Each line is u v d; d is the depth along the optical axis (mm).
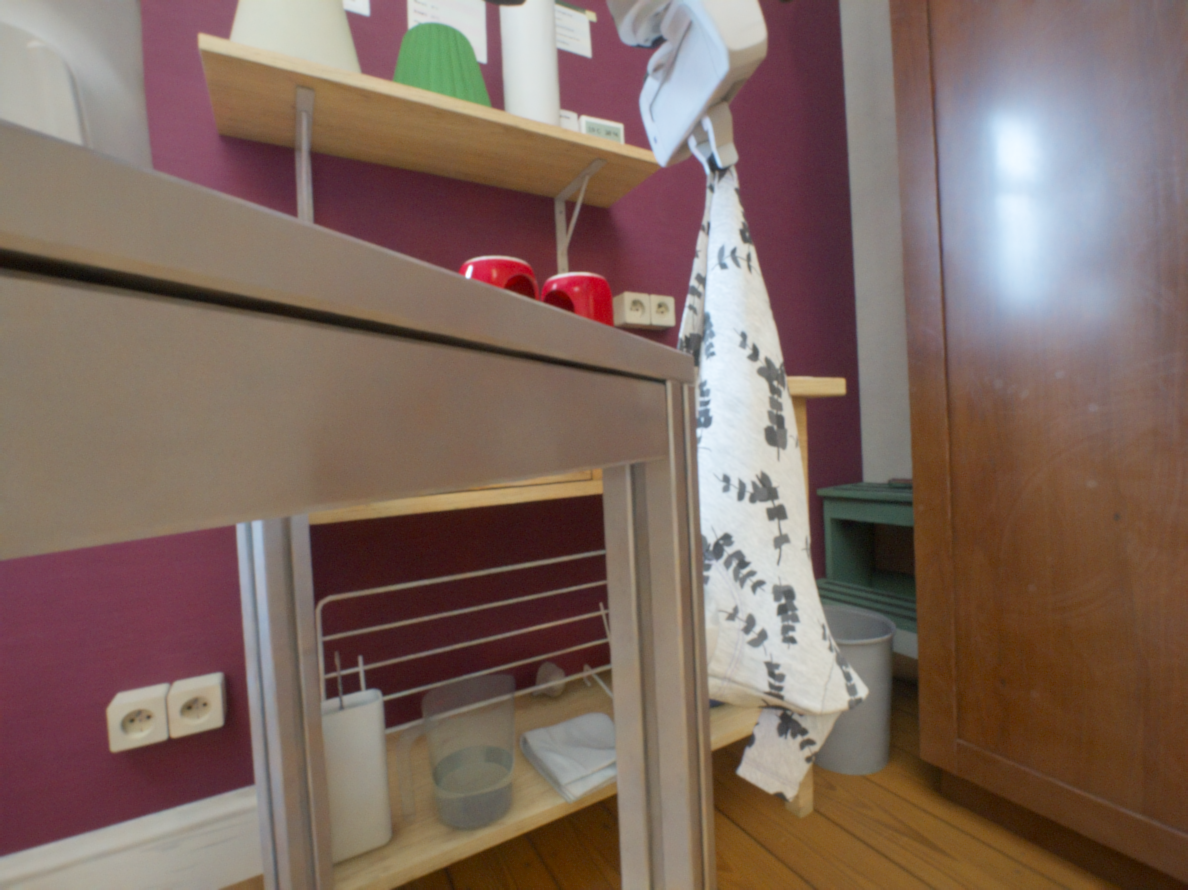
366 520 938
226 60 675
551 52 949
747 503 456
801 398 904
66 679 738
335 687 911
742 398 467
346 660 920
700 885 272
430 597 992
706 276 511
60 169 67
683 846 263
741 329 476
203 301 91
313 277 98
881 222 1546
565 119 1046
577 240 1152
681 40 443
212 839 809
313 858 453
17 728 711
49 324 67
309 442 98
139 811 776
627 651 273
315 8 739
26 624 718
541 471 163
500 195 1066
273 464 92
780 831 883
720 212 496
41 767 723
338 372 104
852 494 1391
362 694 649
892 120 1500
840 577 1491
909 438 1511
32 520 65
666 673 263
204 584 820
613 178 1052
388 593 955
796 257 1499
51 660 730
